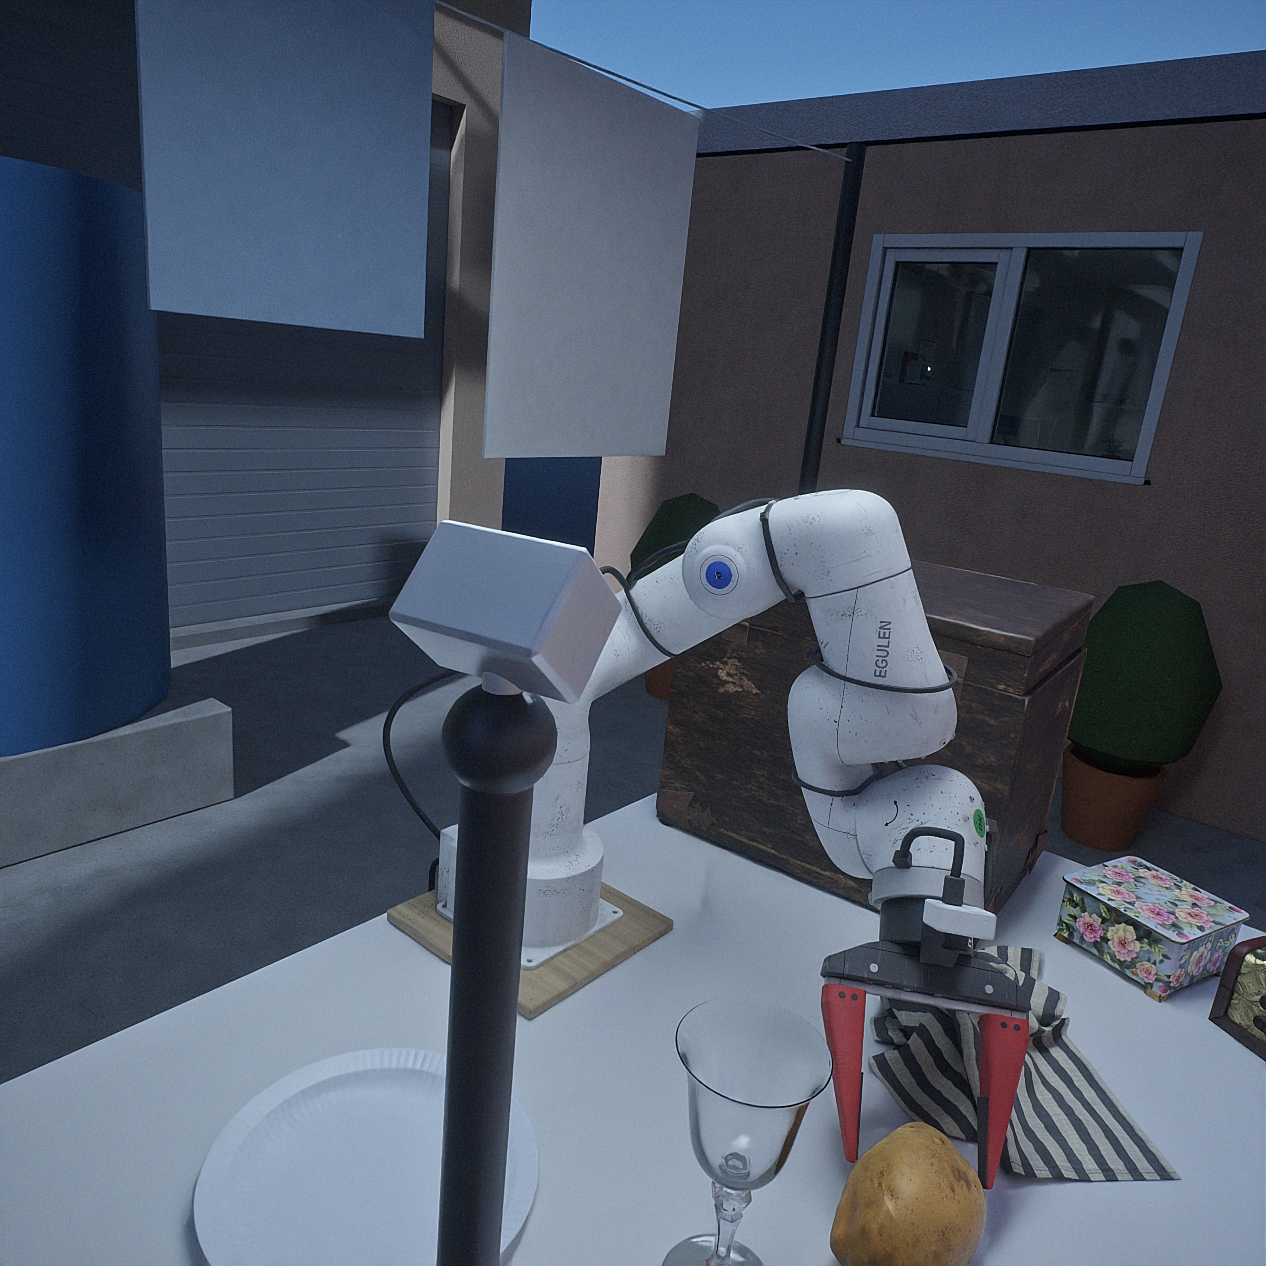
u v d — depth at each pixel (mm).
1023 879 1083
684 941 902
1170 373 3272
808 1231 606
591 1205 609
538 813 826
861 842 708
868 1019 816
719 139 4238
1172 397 3279
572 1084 710
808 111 3954
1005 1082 622
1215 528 3258
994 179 3536
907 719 664
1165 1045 820
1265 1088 779
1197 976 899
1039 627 878
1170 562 3360
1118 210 3296
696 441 4565
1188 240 3180
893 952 655
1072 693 1040
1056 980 898
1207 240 3146
